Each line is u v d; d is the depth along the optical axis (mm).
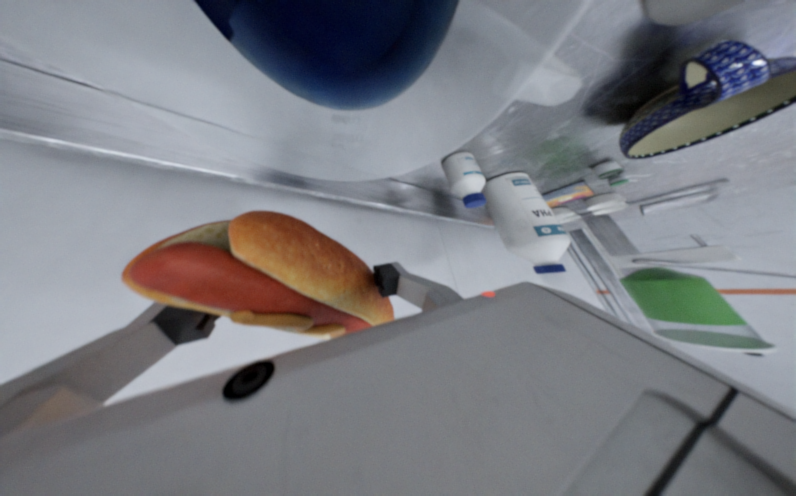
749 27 141
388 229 354
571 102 192
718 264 1452
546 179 357
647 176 384
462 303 61
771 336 1267
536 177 345
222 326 173
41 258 138
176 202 197
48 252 141
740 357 1338
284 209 259
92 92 140
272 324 56
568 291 769
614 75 168
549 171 328
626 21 131
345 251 80
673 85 184
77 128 126
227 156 173
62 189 159
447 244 441
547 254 266
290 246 51
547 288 72
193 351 157
